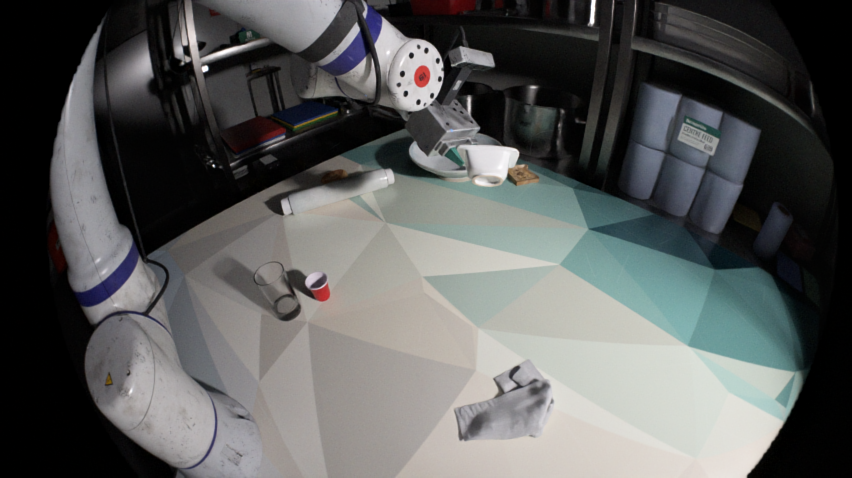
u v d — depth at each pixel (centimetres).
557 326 57.5
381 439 41.5
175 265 71.2
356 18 28.8
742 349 45.4
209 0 19.2
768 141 81.8
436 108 50.6
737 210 93.2
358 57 32.4
